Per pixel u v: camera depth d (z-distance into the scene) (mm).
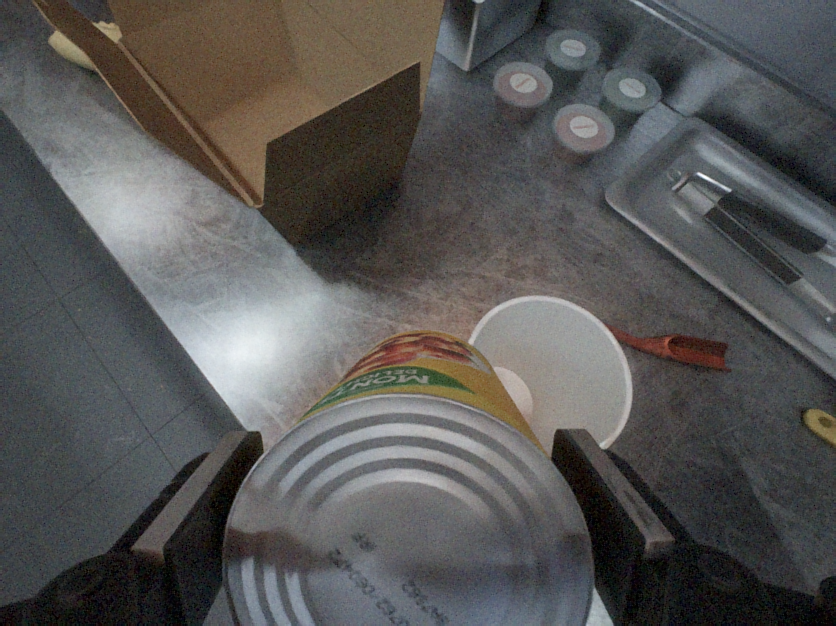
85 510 1039
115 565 57
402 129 310
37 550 1000
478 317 340
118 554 59
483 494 74
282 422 299
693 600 53
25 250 1314
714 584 55
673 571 57
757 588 55
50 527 1021
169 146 209
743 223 391
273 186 257
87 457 1087
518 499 74
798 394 329
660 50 423
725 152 411
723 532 286
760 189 404
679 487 296
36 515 1029
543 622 76
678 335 328
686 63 413
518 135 423
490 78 455
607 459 85
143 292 332
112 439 1108
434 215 378
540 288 354
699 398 323
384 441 74
